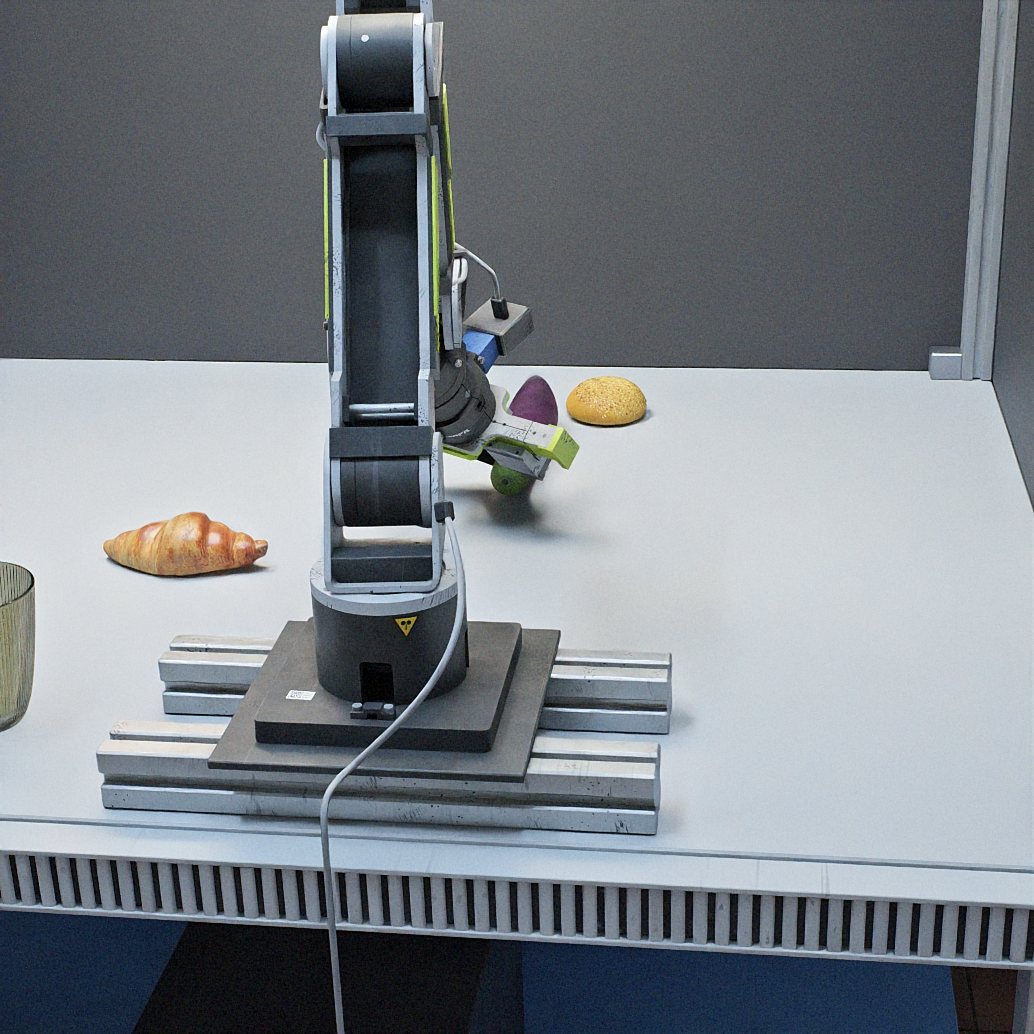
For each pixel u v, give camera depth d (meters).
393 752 1.056
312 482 1.583
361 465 1.066
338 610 1.062
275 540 1.467
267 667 1.160
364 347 1.122
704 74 1.730
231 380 1.853
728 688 1.212
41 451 1.677
